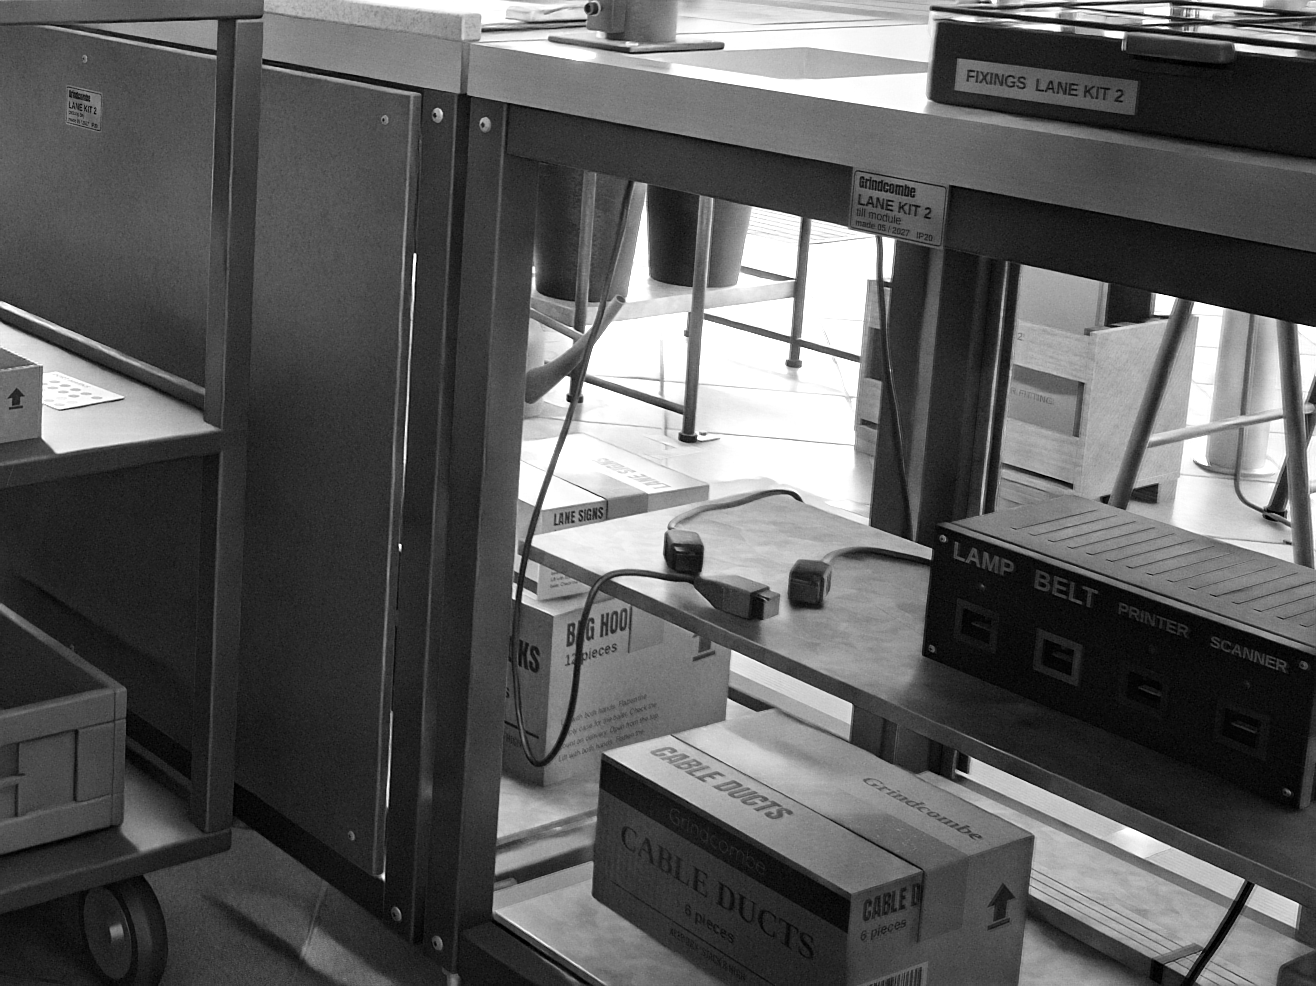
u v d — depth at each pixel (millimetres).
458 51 1617
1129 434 3235
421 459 1690
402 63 1675
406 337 1691
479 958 1677
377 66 1702
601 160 1499
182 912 1986
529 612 1933
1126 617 1304
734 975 1604
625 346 4232
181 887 2033
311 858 1865
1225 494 3365
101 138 2060
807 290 4807
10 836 1726
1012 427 3282
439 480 1679
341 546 1773
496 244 1597
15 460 1623
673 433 3624
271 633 1870
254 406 1868
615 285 3898
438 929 1714
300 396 1808
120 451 1671
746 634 1472
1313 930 1708
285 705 1860
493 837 1700
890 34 1776
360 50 1720
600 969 1630
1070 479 3203
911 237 1275
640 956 1650
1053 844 1854
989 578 1386
